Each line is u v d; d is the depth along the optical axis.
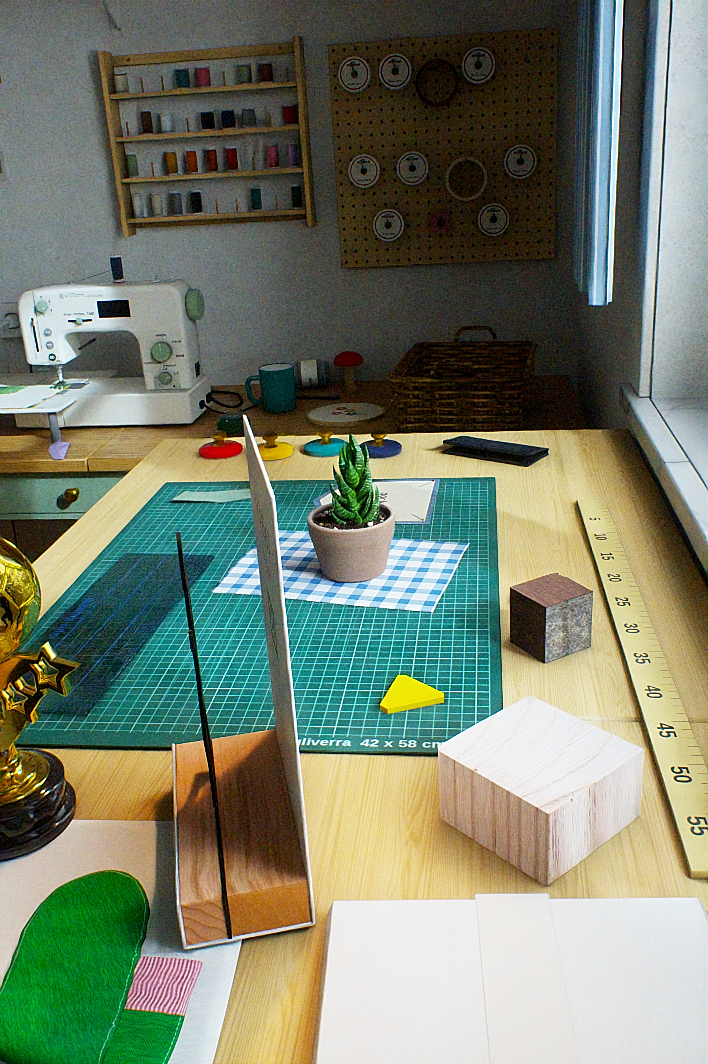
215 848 0.536
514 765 0.564
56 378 2.262
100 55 2.160
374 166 2.185
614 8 1.101
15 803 0.588
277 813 0.561
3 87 2.265
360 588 0.910
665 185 1.204
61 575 0.988
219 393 2.349
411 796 0.621
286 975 0.493
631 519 1.039
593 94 1.146
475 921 0.503
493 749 0.580
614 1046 0.430
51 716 0.732
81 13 2.186
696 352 1.274
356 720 0.702
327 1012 0.456
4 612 0.537
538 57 2.091
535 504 1.098
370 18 2.119
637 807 0.585
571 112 2.140
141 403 2.068
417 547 0.993
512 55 2.096
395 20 2.114
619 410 1.616
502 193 2.202
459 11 2.093
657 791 0.612
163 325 2.039
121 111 2.253
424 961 0.481
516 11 2.080
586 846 0.556
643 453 1.285
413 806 0.612
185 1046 0.456
